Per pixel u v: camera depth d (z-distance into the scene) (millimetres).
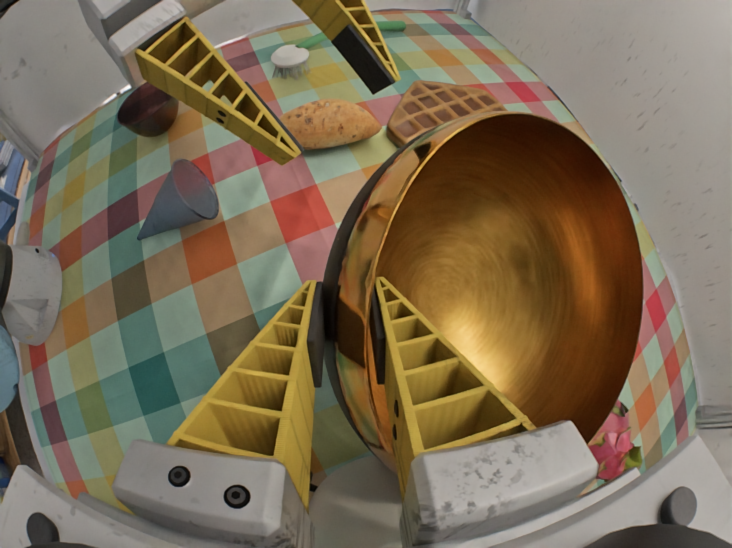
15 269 163
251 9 337
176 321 246
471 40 421
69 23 146
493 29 428
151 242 265
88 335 229
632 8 160
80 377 214
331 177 301
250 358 62
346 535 88
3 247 147
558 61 354
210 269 263
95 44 220
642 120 264
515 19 366
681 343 286
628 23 186
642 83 230
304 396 61
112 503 176
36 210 260
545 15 310
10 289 155
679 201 259
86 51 217
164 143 302
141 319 242
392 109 338
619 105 291
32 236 248
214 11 303
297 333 72
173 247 266
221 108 78
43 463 166
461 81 371
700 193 215
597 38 257
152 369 230
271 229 279
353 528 92
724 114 120
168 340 240
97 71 266
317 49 370
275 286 264
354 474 156
